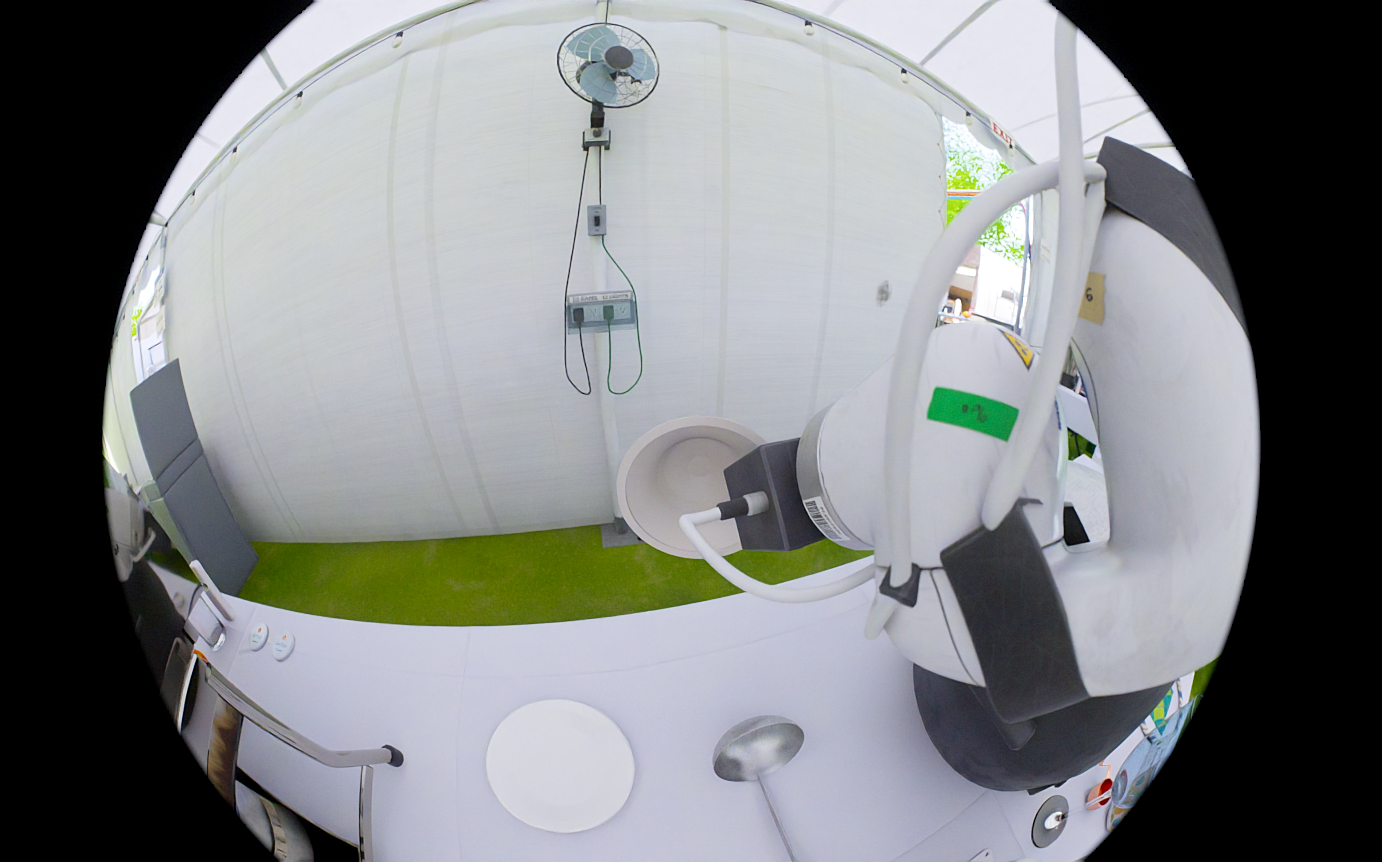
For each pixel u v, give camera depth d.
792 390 1.511
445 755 0.208
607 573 1.390
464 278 0.989
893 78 0.799
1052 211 1.255
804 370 1.479
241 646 0.172
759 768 0.232
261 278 0.614
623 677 0.327
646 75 0.606
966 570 0.066
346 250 0.769
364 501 1.262
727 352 1.363
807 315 1.352
